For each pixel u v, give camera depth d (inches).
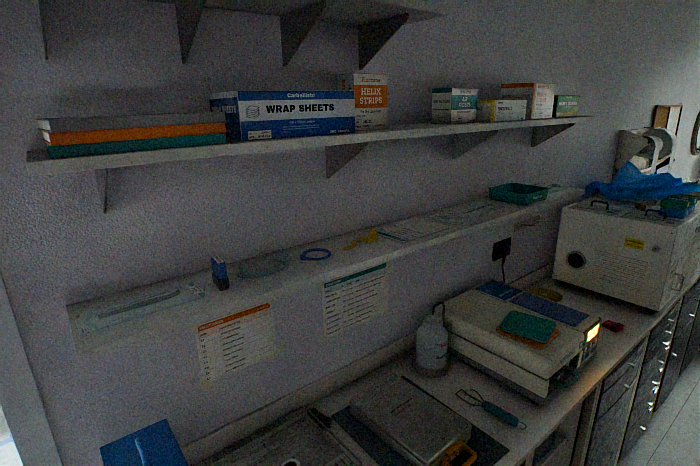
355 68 42.44
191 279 34.92
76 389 32.59
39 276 29.30
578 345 49.10
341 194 45.13
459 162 56.92
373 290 51.79
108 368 33.81
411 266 55.55
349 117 33.96
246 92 28.51
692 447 82.26
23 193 27.62
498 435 43.35
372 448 41.85
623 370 58.72
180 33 30.94
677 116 115.32
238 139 29.63
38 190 28.12
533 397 47.06
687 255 69.02
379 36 39.29
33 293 29.29
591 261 71.69
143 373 35.78
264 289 32.70
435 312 57.11
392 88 46.21
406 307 56.94
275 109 30.05
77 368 32.29
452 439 40.27
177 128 25.69
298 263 37.92
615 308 68.98
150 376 36.25
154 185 32.86
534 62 63.06
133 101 30.54
